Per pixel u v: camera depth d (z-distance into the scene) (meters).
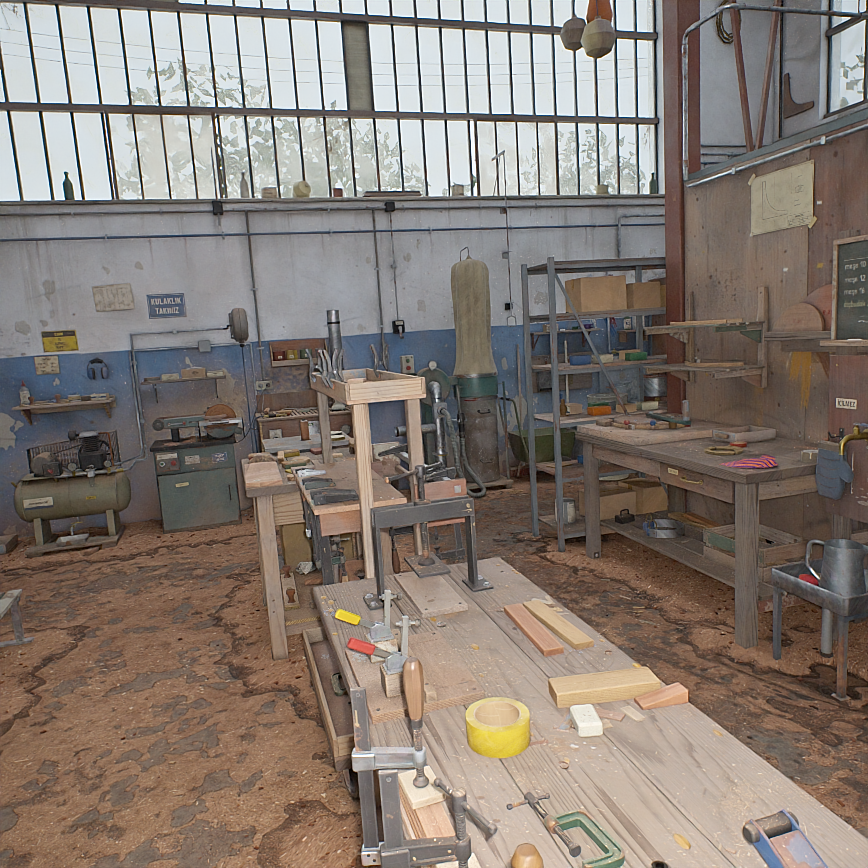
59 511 5.411
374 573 2.195
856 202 3.162
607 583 4.016
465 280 6.235
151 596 4.292
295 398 6.315
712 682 2.867
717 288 4.097
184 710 2.920
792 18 7.046
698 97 4.238
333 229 6.257
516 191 6.943
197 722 2.820
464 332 6.315
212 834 2.168
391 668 1.339
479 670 1.447
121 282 5.820
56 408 5.786
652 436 3.779
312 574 3.907
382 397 2.124
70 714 2.948
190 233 5.923
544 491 6.315
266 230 6.095
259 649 3.427
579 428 4.335
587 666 1.434
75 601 4.292
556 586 4.021
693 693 2.793
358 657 1.502
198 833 2.177
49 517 5.431
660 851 0.926
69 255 5.684
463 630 1.644
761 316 3.745
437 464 1.885
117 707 2.980
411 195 6.453
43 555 5.269
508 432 6.846
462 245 6.618
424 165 6.710
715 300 4.124
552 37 6.907
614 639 3.309
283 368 6.291
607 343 7.195
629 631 3.383
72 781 2.484
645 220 7.136
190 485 5.637
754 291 3.818
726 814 0.986
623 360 4.734
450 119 6.714
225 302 6.076
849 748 2.383
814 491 3.216
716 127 7.230
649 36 7.160
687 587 3.844
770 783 1.045
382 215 6.366
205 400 6.134
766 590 3.165
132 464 5.632
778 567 2.965
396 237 6.429
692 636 3.276
